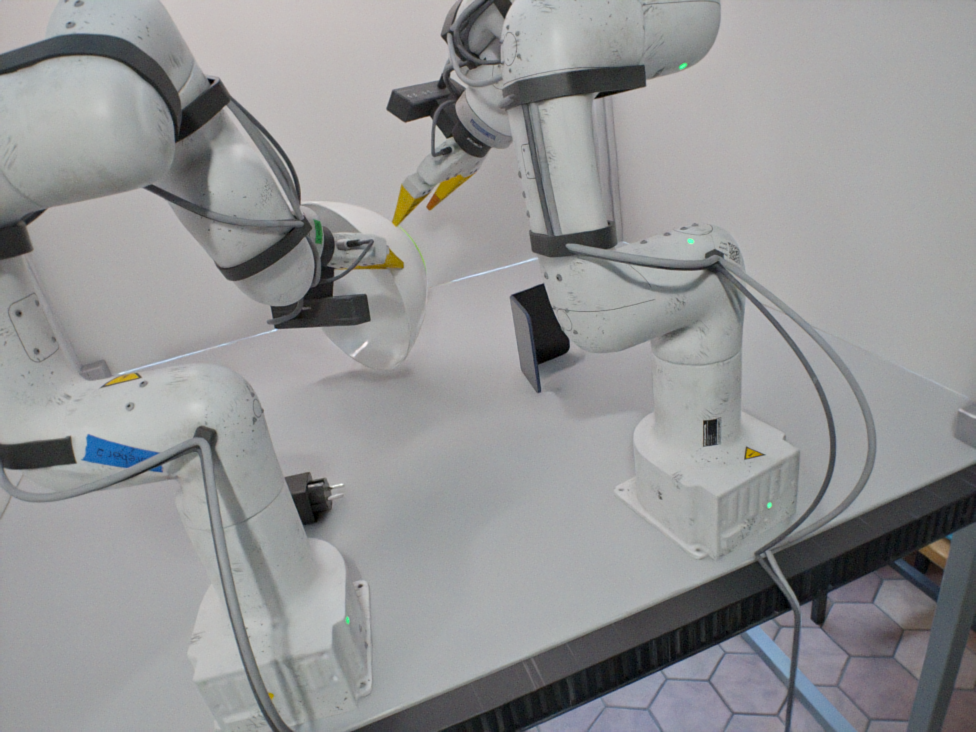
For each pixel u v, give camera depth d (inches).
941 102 26.48
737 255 21.23
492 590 23.89
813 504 19.90
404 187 29.90
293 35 43.70
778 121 35.45
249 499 18.42
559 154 17.82
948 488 24.69
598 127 51.71
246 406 17.97
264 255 21.55
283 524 19.60
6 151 14.28
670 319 20.43
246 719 19.45
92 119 14.20
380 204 50.00
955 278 28.25
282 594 19.96
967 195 26.62
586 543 25.23
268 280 22.85
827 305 36.06
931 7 25.63
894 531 23.43
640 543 24.76
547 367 38.40
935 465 25.76
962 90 25.50
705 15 18.53
